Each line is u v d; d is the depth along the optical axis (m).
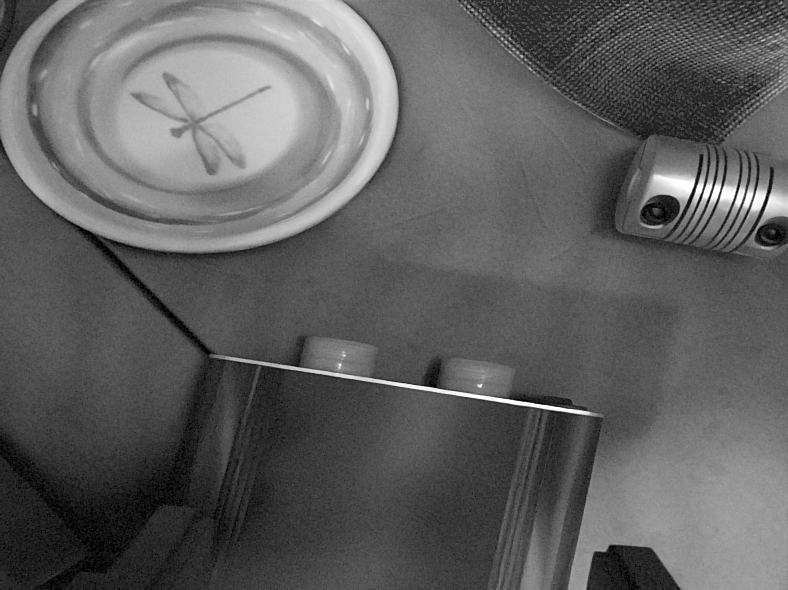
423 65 0.270
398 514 0.211
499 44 0.272
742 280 0.261
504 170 0.265
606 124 0.268
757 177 0.234
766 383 0.256
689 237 0.242
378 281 0.259
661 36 0.254
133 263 0.258
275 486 0.212
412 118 0.267
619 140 0.267
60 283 0.257
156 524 0.124
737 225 0.235
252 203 0.251
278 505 0.211
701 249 0.262
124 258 0.259
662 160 0.234
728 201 0.233
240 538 0.210
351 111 0.254
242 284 0.258
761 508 0.250
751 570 0.248
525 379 0.255
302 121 0.257
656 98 0.266
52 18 0.245
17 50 0.244
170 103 0.257
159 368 0.253
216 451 0.213
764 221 0.234
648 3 0.245
